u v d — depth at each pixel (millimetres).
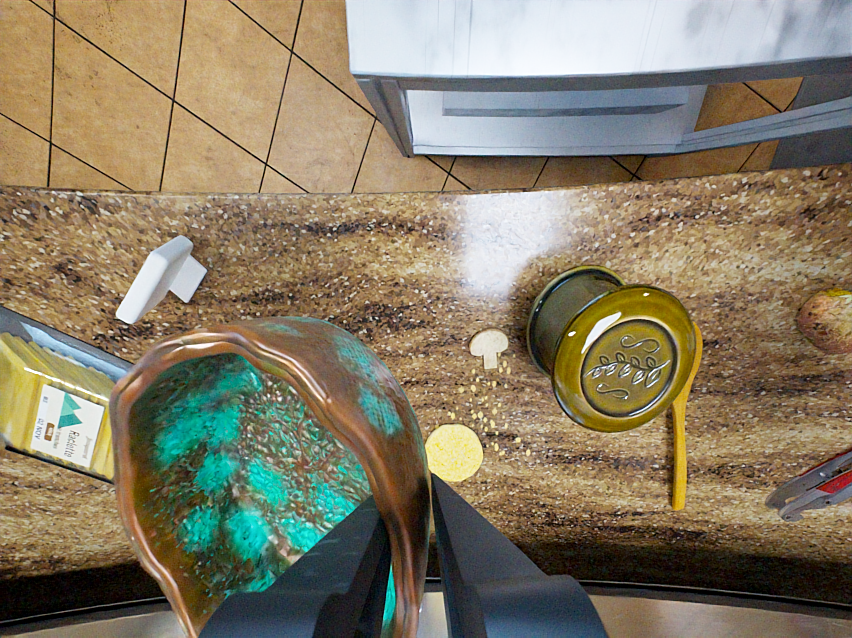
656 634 328
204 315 339
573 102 836
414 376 363
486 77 263
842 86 1065
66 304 335
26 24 1012
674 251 322
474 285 330
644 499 415
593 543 438
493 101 833
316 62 1021
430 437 381
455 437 376
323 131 1077
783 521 421
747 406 374
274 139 1085
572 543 439
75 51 1026
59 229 314
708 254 323
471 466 389
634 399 274
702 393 369
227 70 1030
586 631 50
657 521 426
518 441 389
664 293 252
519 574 68
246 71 1030
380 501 89
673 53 260
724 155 1114
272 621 52
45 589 448
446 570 95
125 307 283
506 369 360
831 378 363
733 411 376
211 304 336
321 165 1107
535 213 309
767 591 456
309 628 51
